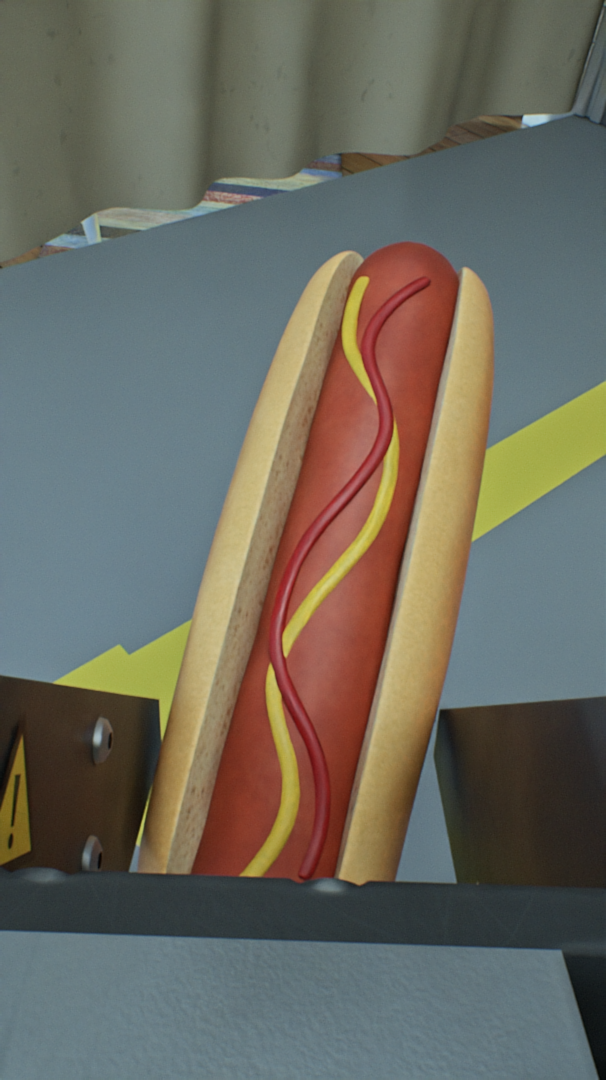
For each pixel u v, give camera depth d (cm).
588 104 79.1
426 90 65.3
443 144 280.6
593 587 35.6
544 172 68.8
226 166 60.7
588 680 32.0
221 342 45.9
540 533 37.6
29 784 7.9
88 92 49.8
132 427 39.9
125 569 33.5
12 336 44.2
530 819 9.1
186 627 31.8
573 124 78.1
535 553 36.7
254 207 58.3
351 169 257.2
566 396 45.7
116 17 48.2
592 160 71.9
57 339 44.4
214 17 51.5
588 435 43.3
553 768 8.3
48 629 31.1
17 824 7.6
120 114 52.0
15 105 45.1
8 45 43.1
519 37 73.5
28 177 48.1
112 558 33.9
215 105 56.4
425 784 28.2
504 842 10.1
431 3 60.9
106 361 43.5
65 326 45.4
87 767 10.2
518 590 35.0
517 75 75.7
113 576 33.2
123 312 47.0
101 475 37.3
